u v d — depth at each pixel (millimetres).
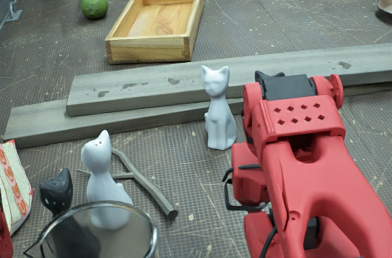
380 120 714
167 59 922
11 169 586
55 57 998
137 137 730
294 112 309
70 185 486
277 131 300
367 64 768
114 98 741
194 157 678
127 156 692
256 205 429
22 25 1184
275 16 1083
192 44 945
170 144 708
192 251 535
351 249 309
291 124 303
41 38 1096
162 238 556
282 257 311
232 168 391
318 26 1021
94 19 1163
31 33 1130
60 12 1234
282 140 307
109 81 788
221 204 595
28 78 929
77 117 748
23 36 1120
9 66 985
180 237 555
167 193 620
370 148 660
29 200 604
